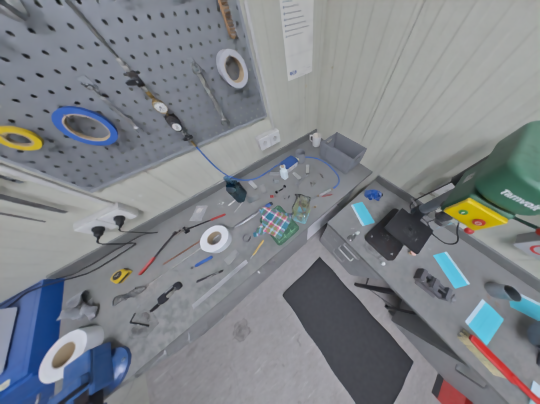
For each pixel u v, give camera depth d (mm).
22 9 259
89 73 369
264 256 705
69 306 567
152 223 782
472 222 344
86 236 627
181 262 697
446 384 1008
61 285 657
